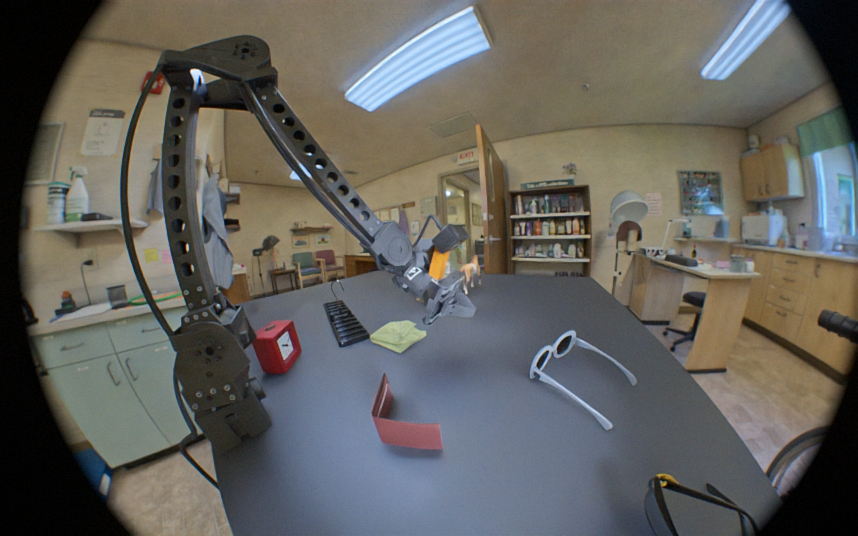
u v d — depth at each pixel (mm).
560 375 252
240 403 118
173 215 89
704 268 621
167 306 310
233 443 89
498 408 210
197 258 114
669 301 1107
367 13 520
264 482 68
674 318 1068
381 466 126
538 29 621
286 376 247
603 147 1566
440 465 132
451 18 591
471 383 268
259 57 109
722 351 418
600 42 577
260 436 119
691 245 1123
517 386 248
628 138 1382
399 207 3286
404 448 153
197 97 86
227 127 984
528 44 748
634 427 115
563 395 208
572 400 194
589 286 688
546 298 625
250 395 133
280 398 194
